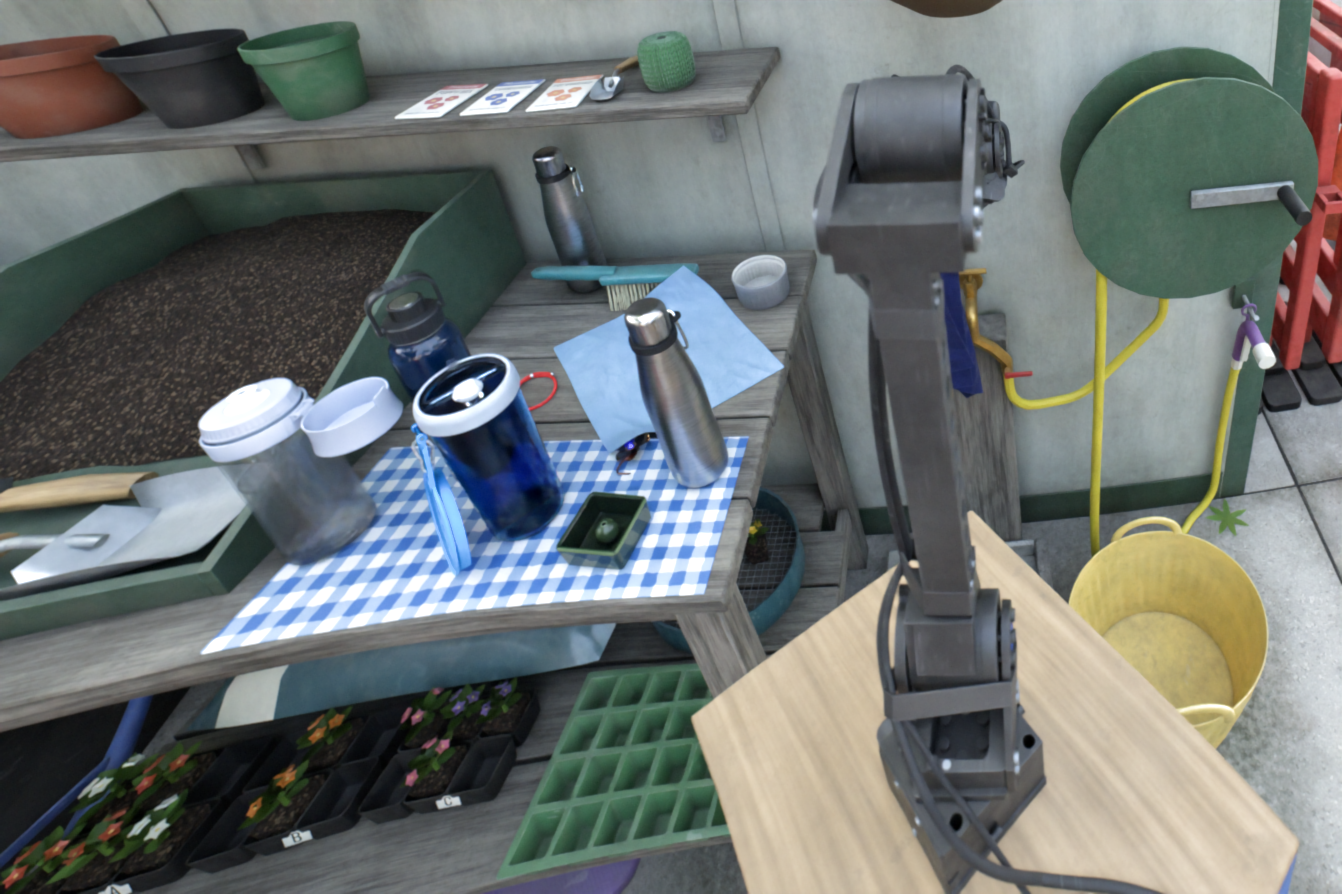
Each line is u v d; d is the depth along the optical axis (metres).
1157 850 0.490
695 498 0.815
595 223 1.269
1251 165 1.106
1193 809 0.510
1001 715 0.494
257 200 1.147
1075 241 1.369
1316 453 1.798
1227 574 1.329
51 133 0.929
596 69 1.099
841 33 1.180
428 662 1.075
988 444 1.437
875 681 0.601
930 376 0.403
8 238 1.179
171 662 0.668
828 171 0.401
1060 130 1.280
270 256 1.043
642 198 1.258
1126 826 0.502
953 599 0.468
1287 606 1.434
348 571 0.728
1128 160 1.082
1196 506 1.683
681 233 1.291
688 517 0.790
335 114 0.964
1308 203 1.143
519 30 1.125
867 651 0.625
